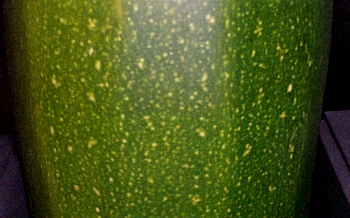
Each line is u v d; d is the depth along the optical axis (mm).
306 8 100
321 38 106
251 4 94
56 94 100
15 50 106
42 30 98
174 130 97
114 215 104
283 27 98
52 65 99
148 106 96
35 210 118
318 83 109
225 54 94
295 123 106
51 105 102
